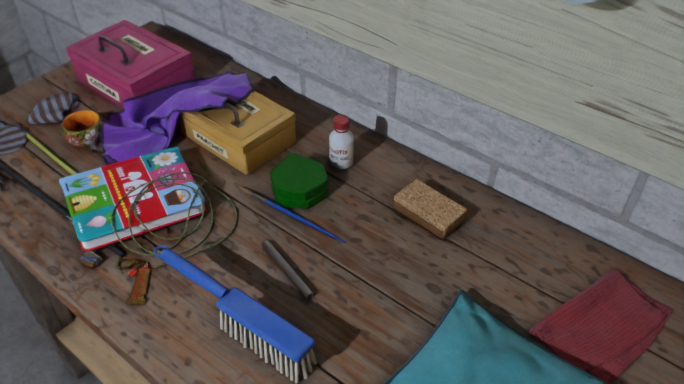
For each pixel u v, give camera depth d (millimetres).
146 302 908
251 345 845
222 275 945
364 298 915
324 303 908
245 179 1100
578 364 836
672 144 812
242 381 818
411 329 877
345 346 857
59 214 1035
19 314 1900
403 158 1145
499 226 1022
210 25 1372
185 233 1006
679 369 832
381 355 847
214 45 1405
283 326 804
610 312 894
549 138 959
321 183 1034
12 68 2130
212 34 1386
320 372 828
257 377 822
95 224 963
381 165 1130
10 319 1885
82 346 1567
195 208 1014
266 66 1323
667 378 822
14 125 1198
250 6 1243
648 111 808
